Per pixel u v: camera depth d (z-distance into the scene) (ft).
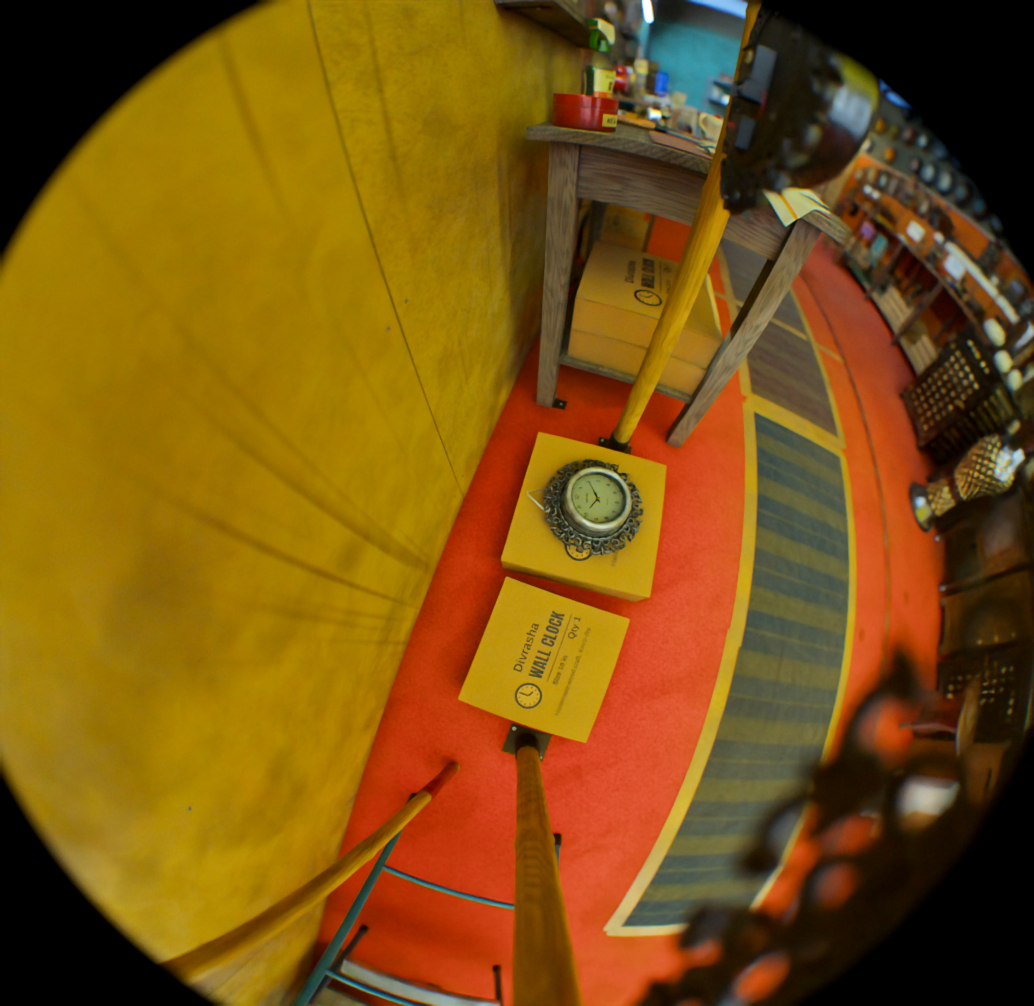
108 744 0.276
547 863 0.703
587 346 2.471
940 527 2.497
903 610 2.280
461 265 1.428
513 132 1.141
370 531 1.522
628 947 1.277
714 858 1.650
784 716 2.112
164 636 0.516
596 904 1.583
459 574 2.707
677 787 2.003
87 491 0.289
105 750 0.260
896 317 3.973
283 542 0.951
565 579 2.443
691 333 1.991
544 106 1.222
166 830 0.353
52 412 0.177
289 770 1.112
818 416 3.260
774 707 2.160
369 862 1.769
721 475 2.965
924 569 2.415
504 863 1.816
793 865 1.388
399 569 1.989
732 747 2.078
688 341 2.065
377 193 0.706
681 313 1.469
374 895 1.609
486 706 2.084
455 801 2.048
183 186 0.214
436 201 0.986
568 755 2.180
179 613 0.566
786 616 2.447
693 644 2.439
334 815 1.648
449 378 1.836
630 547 2.430
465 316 1.721
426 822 1.967
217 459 0.621
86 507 0.291
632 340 2.264
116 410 0.319
